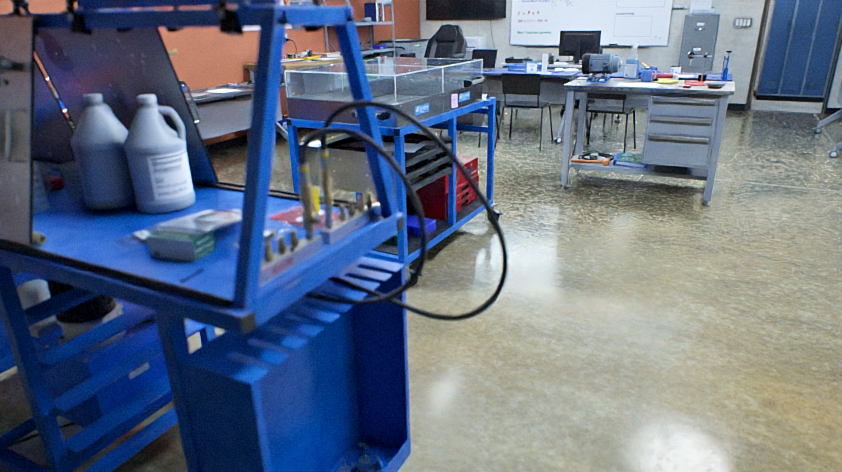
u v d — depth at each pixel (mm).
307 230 1227
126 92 1677
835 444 1960
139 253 1266
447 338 2643
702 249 3562
